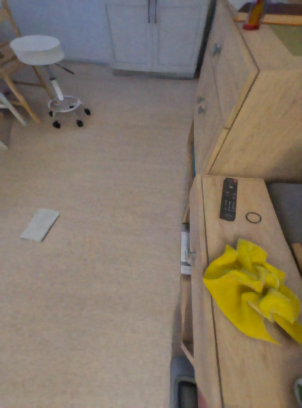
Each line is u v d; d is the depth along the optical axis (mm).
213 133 571
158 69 2179
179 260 968
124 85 2195
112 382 708
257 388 314
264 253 397
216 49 606
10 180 1299
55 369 731
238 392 311
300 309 379
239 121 452
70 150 1497
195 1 1702
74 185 1276
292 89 381
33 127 1675
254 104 413
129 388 700
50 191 1243
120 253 990
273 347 344
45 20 2257
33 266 952
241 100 409
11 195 1222
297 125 448
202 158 690
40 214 1122
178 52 2025
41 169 1366
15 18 2292
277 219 499
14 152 1473
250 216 504
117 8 1803
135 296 869
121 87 2164
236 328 358
